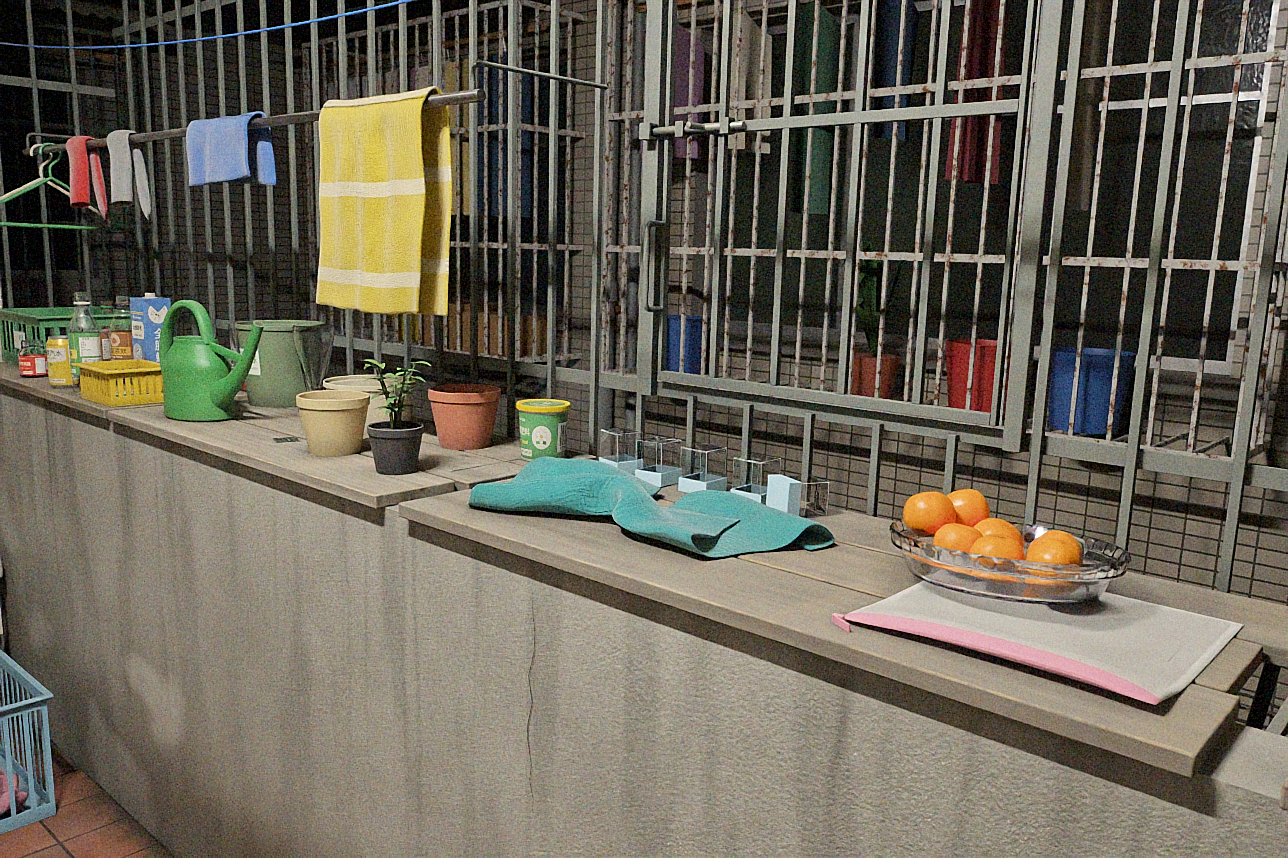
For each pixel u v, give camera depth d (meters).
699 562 1.208
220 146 2.028
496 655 1.363
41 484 2.534
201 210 5.936
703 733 1.127
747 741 1.085
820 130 3.685
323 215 1.805
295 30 6.207
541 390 5.130
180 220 5.855
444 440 1.834
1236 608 1.097
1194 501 3.154
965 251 3.657
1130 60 3.248
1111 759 0.827
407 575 1.485
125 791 2.383
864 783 0.991
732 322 4.416
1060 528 3.444
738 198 4.335
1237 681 0.915
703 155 4.336
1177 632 1.018
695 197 4.335
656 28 1.634
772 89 4.159
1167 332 3.267
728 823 1.117
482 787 1.420
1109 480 3.318
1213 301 3.169
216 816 2.046
